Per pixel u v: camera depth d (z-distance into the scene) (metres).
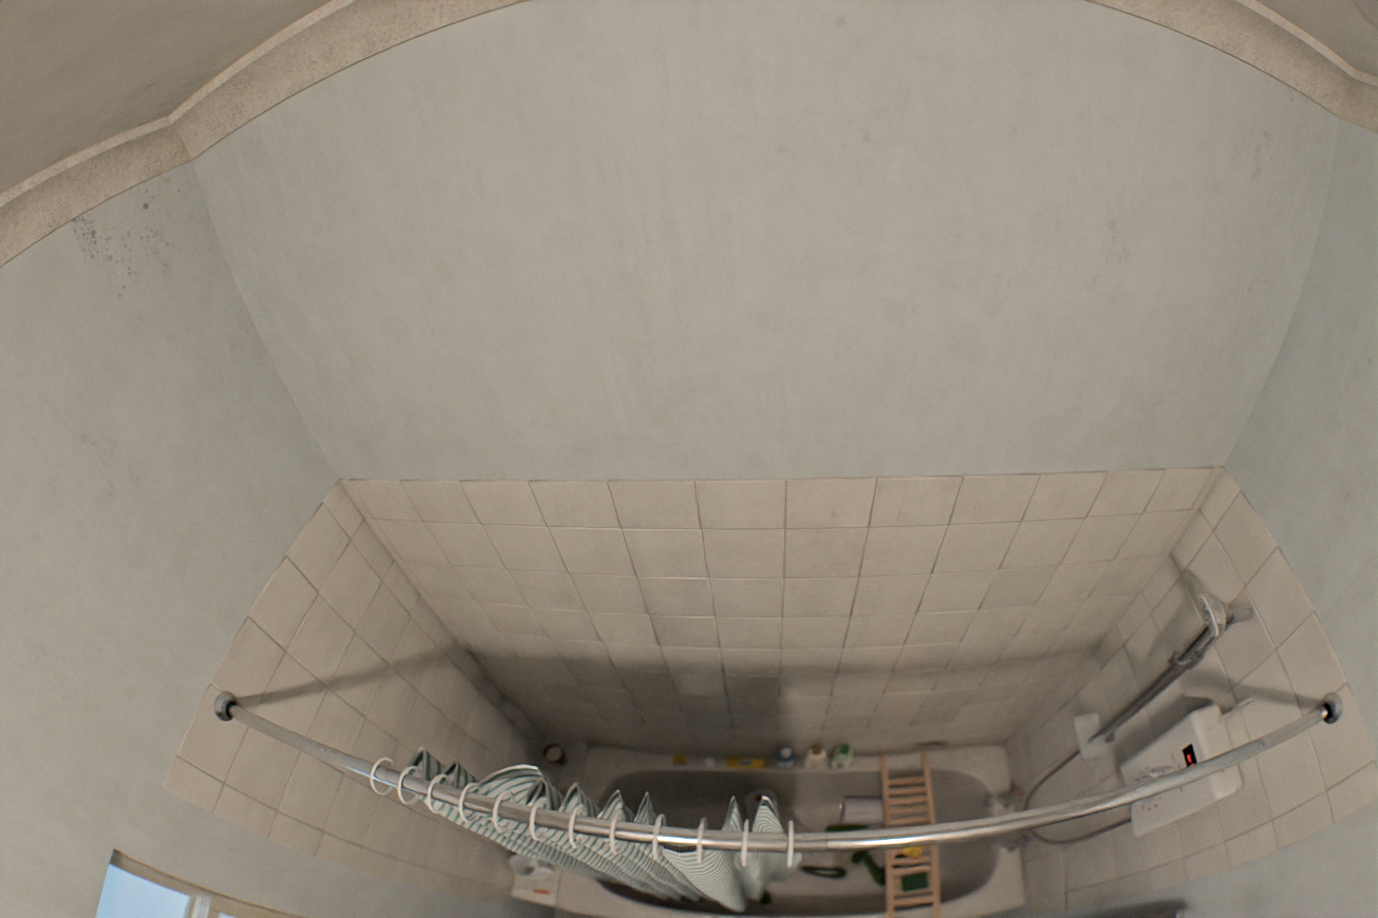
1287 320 0.525
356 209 0.602
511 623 1.281
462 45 0.461
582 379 0.773
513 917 1.392
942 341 0.675
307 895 0.623
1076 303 0.605
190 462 0.603
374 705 1.006
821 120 0.509
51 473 0.332
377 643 1.056
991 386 0.711
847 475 0.851
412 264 0.660
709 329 0.702
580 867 1.086
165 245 0.508
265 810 0.610
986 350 0.674
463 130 0.535
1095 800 0.422
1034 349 0.662
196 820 0.454
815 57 0.461
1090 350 0.647
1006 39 0.407
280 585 0.787
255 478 0.752
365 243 0.638
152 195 0.456
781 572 1.022
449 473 0.937
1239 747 0.394
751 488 0.878
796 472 0.856
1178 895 0.552
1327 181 0.350
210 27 0.242
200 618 0.592
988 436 0.771
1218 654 0.693
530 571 1.107
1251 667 0.587
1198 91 0.367
